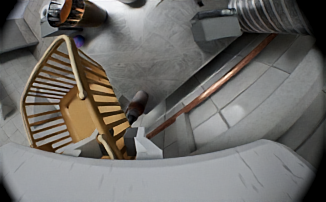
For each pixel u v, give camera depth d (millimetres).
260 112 108
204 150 142
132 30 254
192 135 220
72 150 61
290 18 63
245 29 197
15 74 836
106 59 292
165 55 279
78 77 70
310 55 62
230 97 220
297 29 66
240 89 208
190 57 275
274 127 83
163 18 236
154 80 311
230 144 117
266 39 170
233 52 327
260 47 181
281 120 79
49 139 772
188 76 298
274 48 174
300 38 108
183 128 228
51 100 522
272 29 120
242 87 207
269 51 185
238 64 210
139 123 563
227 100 222
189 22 235
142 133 85
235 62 283
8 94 683
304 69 70
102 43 271
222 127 188
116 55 286
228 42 244
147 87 321
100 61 295
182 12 224
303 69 71
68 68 1297
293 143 73
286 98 83
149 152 63
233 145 113
